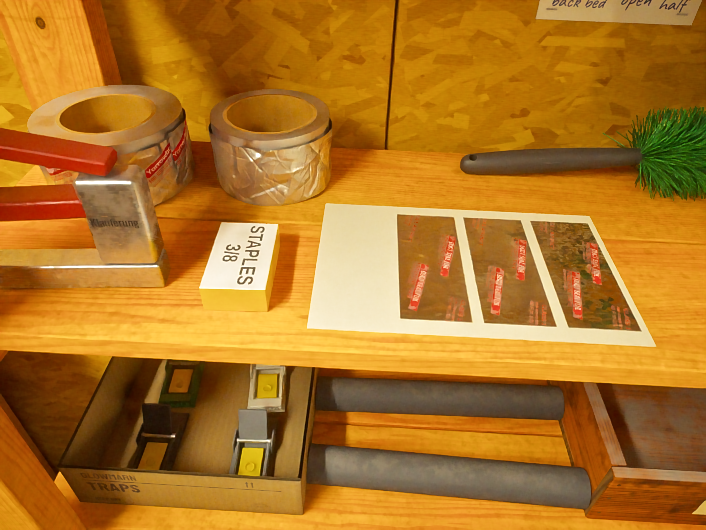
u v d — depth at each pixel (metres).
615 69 0.539
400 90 0.564
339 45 0.537
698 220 0.467
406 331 0.355
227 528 0.542
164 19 0.528
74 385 0.945
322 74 0.557
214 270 0.365
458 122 0.585
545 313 0.370
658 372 0.339
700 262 0.421
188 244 0.421
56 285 0.375
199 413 0.639
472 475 0.553
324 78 0.560
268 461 0.590
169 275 0.393
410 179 0.507
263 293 0.354
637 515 0.548
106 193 0.326
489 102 0.568
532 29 0.518
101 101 0.483
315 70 0.555
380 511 0.560
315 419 0.644
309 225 0.451
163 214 0.453
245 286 0.354
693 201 0.490
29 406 0.997
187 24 0.530
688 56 0.527
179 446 0.606
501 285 0.391
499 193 0.492
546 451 0.618
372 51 0.539
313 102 0.483
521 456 0.613
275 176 0.445
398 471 0.556
